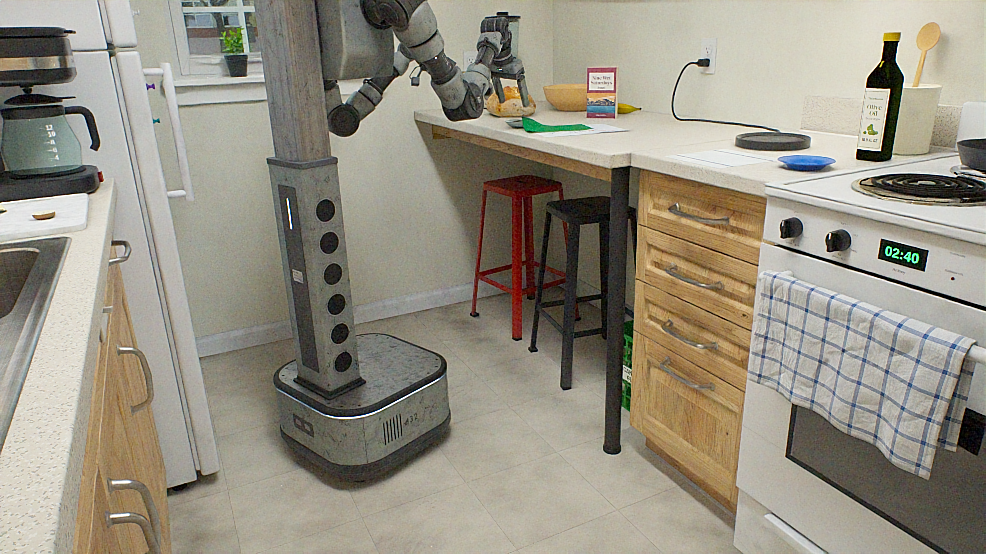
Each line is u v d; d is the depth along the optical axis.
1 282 1.035
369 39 1.674
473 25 2.900
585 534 1.709
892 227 1.100
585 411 2.267
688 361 1.703
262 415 2.306
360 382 1.950
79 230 1.132
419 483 1.926
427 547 1.683
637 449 2.051
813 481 1.332
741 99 2.173
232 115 2.566
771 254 1.326
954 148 1.599
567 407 2.295
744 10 2.101
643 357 1.870
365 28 1.659
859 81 1.805
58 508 0.447
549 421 2.215
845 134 1.846
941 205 1.118
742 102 2.172
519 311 2.785
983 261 0.985
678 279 1.687
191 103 2.478
